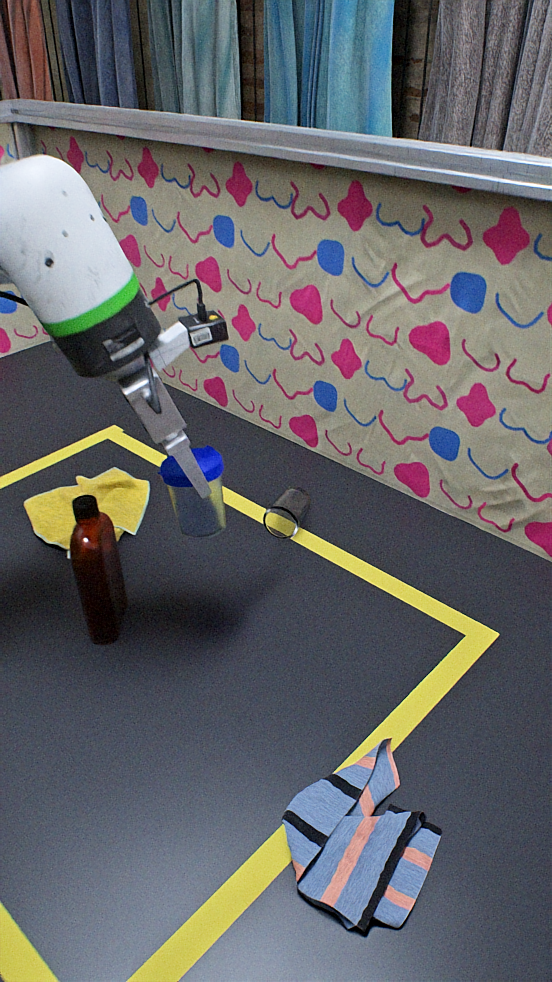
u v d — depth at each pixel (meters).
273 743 0.802
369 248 1.046
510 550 1.091
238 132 1.069
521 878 0.672
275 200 1.130
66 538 1.093
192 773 0.770
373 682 0.876
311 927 0.636
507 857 0.690
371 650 0.920
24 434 1.396
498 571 1.050
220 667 0.897
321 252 1.113
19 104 1.436
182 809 0.734
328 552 1.088
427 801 0.741
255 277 1.240
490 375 1.000
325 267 1.121
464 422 1.067
